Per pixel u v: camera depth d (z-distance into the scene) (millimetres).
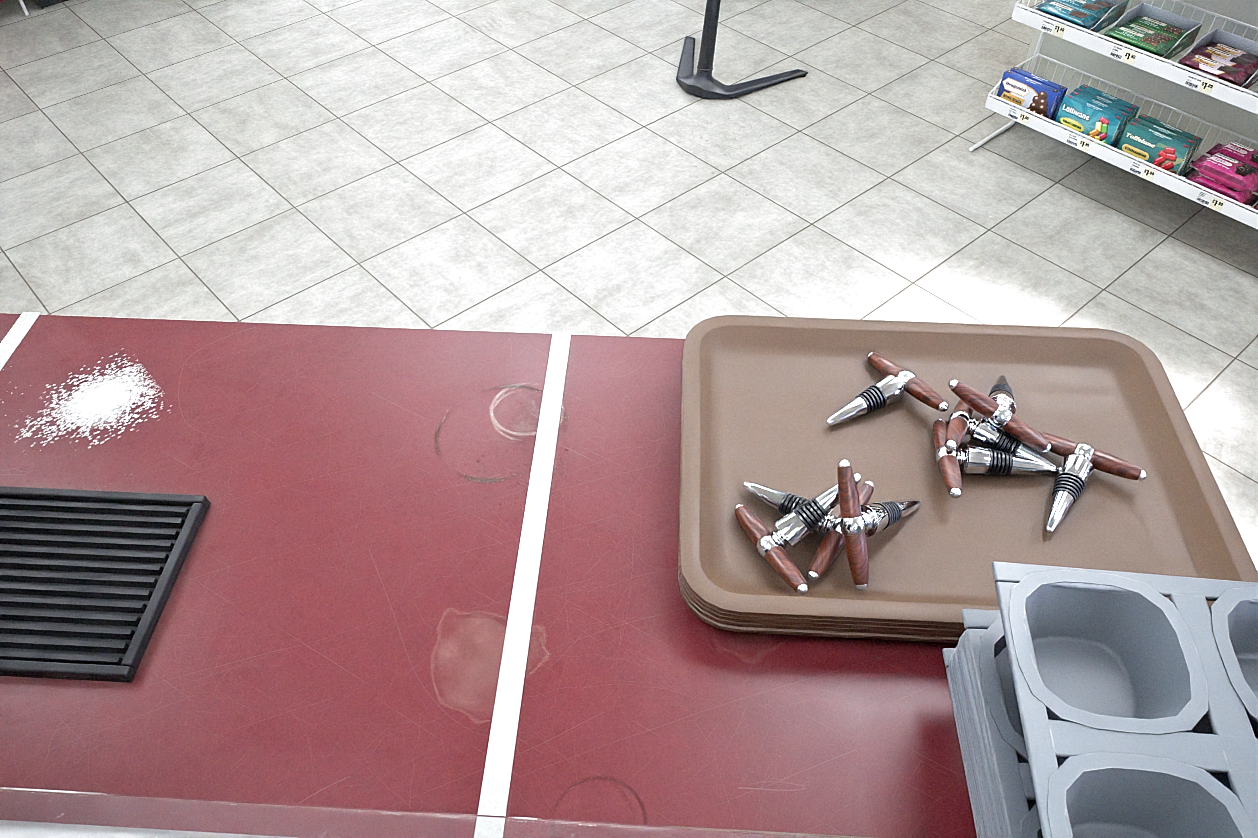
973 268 2352
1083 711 509
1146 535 727
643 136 2761
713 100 2896
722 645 694
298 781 628
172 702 665
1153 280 2320
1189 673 524
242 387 871
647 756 638
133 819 611
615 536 759
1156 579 565
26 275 2341
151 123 2814
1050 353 853
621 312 2245
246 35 3186
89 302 2273
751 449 786
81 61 3068
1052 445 768
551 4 3337
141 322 931
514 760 637
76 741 646
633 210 2517
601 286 2309
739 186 2590
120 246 2418
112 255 2394
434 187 2590
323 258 2384
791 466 774
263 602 719
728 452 784
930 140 2743
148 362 893
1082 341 850
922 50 3106
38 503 769
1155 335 2188
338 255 2392
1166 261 2369
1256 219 2208
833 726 652
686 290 2298
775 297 2280
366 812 614
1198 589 560
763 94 2919
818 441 792
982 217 2493
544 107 2871
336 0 3362
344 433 833
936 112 2846
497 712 659
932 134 2765
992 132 2771
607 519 770
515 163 2668
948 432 758
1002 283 2313
